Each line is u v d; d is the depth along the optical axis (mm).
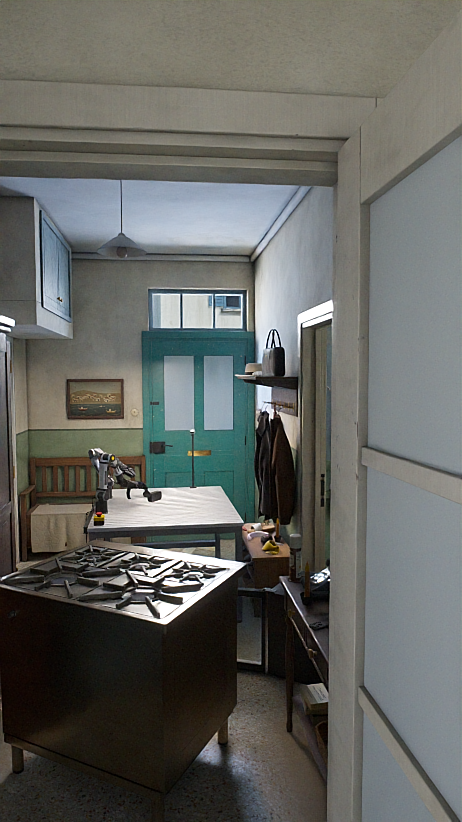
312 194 3466
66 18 755
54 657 2252
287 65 791
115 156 809
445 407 547
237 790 2312
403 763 625
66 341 5584
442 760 558
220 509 4216
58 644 2238
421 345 593
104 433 5682
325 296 3214
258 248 5190
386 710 691
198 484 5819
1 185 3555
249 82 787
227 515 4034
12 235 3793
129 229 4655
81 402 5618
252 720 2790
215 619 2403
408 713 632
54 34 755
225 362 5789
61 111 751
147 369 5676
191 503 4419
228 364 5794
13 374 5081
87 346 5609
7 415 3085
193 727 2246
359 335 730
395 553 662
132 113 761
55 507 5451
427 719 588
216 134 785
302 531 3830
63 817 2168
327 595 2393
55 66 758
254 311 5768
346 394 775
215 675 2417
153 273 5633
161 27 769
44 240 4081
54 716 2272
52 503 5627
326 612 2278
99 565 2571
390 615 677
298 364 3837
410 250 614
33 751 2330
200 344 5730
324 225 3215
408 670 631
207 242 5125
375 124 667
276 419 3920
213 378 5786
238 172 850
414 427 611
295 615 2451
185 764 2193
